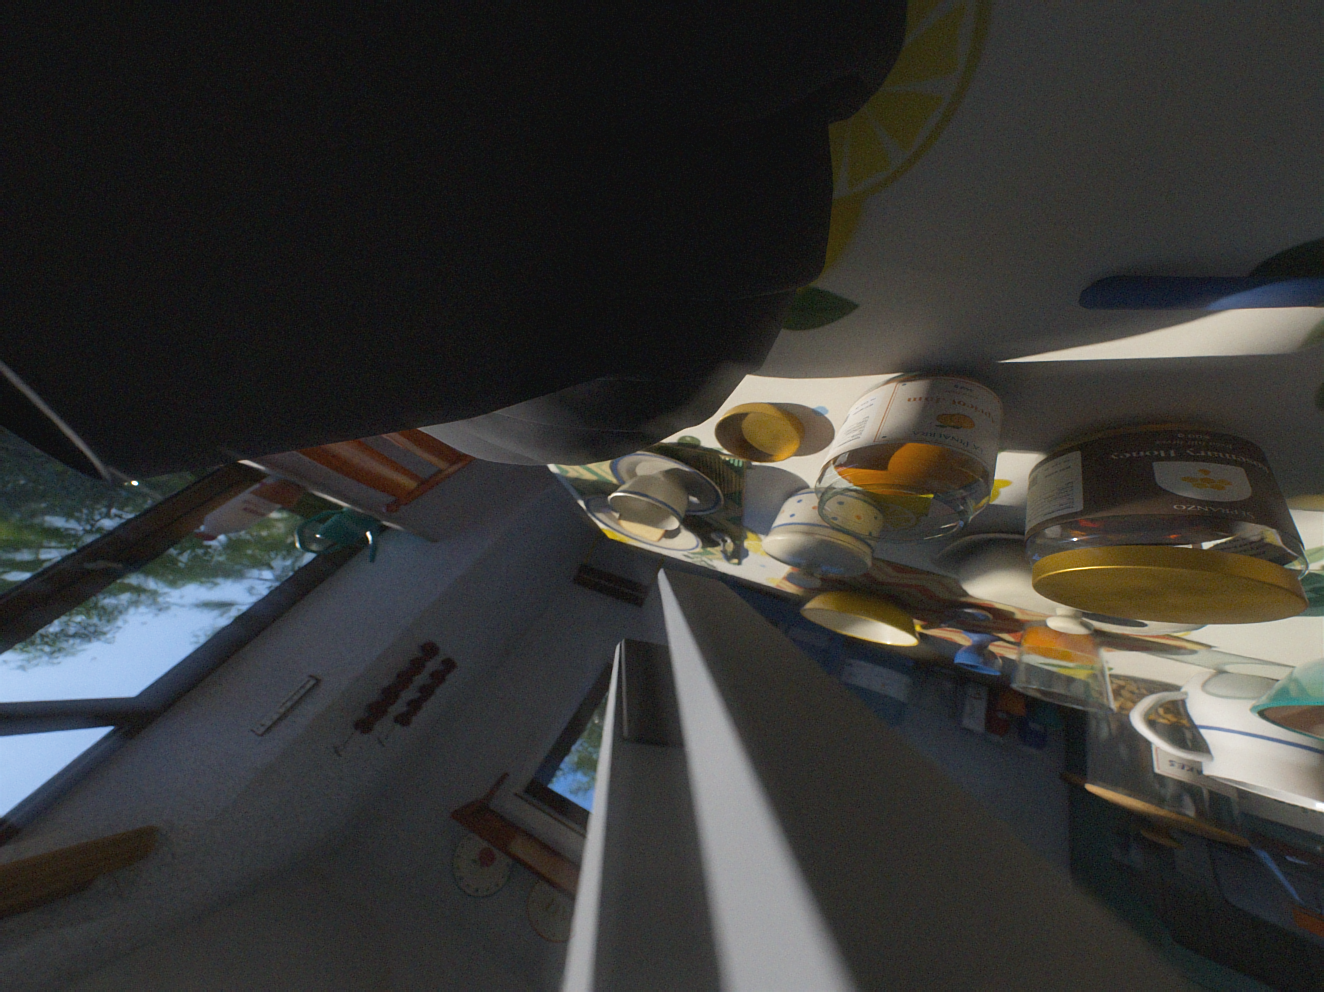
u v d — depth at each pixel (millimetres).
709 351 109
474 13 52
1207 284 115
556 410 126
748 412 248
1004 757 1349
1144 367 152
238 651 1180
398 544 1391
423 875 1324
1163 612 154
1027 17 92
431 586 1257
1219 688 355
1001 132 110
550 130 67
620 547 2113
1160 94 95
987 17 94
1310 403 143
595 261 86
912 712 1466
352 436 102
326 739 1087
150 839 857
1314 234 106
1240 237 112
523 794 1559
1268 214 106
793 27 61
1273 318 125
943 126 112
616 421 131
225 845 956
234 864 1000
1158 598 146
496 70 56
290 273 52
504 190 66
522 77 60
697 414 142
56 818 944
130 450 61
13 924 732
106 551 865
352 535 1133
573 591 1971
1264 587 120
